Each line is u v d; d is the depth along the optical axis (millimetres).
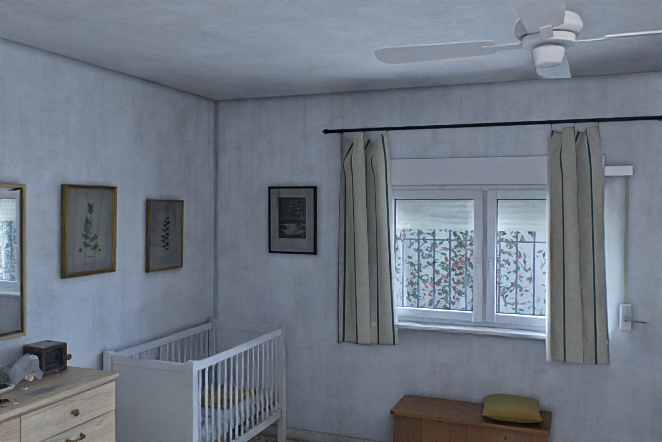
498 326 4275
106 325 3915
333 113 4691
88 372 3278
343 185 4613
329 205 4712
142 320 4240
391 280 4416
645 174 3922
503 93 4233
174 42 3246
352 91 4623
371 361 4605
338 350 4700
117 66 3821
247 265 4978
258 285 4944
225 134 5037
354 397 4657
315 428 4778
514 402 3957
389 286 4413
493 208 4256
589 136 3923
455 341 4374
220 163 5058
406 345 4505
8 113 3226
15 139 3267
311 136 4759
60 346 3275
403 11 2707
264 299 4925
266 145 4902
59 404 2922
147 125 4267
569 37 1880
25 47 3320
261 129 4916
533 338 4073
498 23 2878
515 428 3832
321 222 4738
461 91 4337
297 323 4822
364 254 4439
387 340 4422
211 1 2586
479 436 3943
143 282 4245
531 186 4176
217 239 5077
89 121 3761
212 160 5031
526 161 4172
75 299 3671
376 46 3307
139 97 4186
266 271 4916
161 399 3733
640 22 2851
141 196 4216
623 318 3922
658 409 3911
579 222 3991
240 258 5001
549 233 3996
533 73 3962
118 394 3851
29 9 2706
